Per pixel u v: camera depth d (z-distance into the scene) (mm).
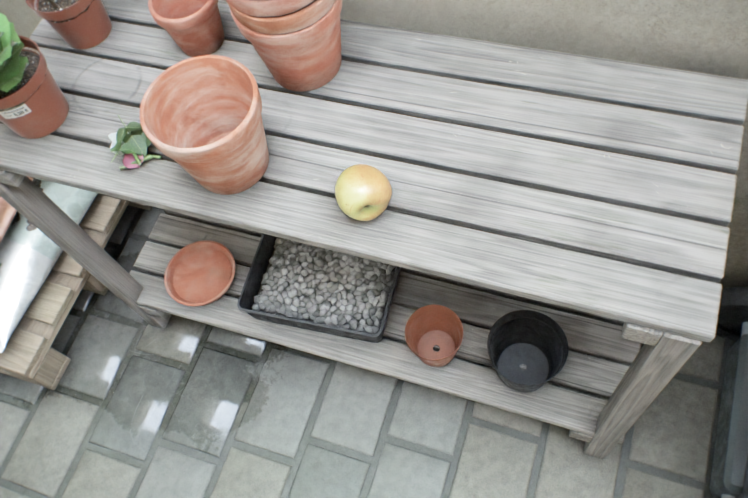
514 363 1325
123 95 1043
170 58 1064
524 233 849
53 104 1001
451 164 908
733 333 1456
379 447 1458
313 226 895
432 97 961
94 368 1627
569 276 815
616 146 885
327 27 893
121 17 1121
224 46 1060
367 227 883
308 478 1445
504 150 906
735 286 1408
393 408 1491
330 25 895
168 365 1609
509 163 896
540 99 934
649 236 823
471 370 1334
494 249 844
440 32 1044
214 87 910
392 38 1020
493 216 864
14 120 980
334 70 989
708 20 872
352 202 836
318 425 1492
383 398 1498
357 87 988
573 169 878
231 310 1464
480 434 1436
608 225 837
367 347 1384
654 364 869
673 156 867
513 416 1444
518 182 890
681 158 865
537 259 830
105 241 1661
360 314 1381
